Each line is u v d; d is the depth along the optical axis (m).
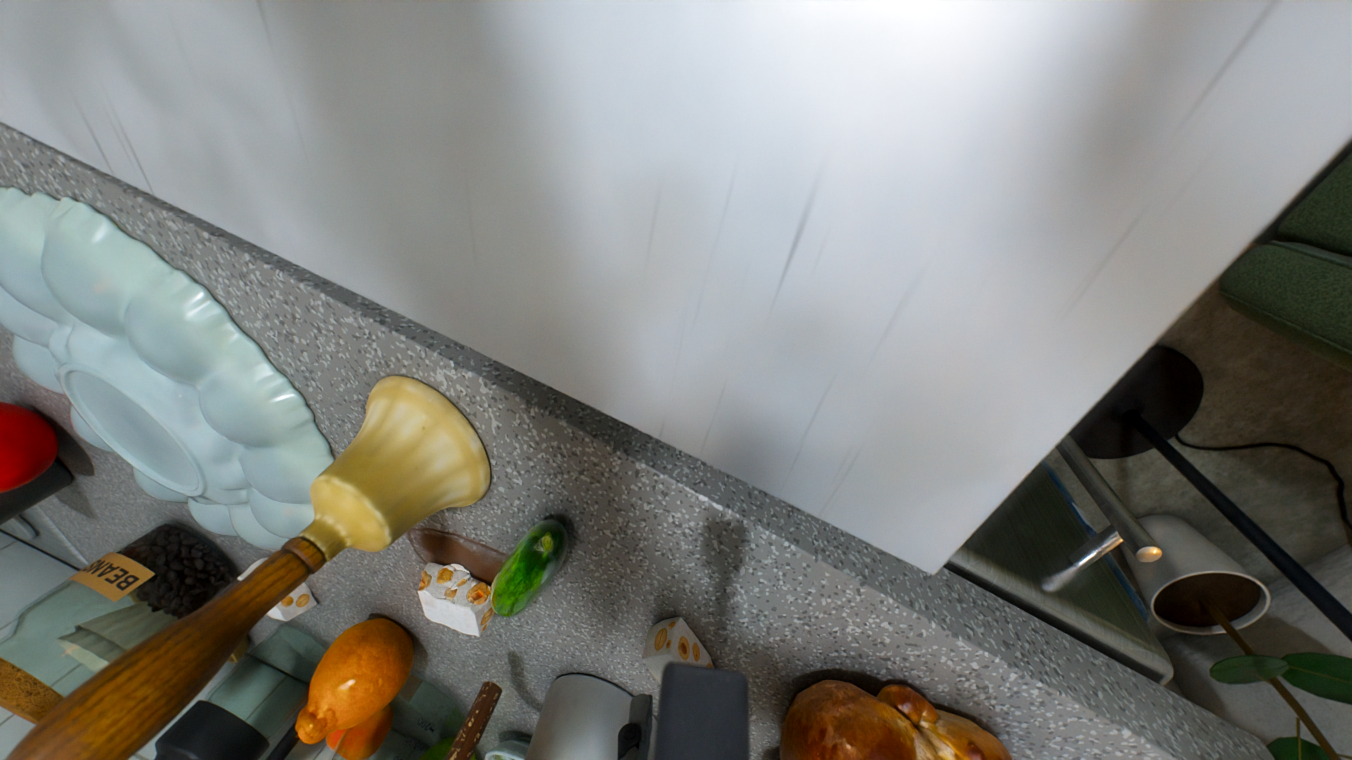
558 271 0.131
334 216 0.145
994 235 0.095
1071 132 0.085
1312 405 0.883
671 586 0.253
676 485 0.211
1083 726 0.210
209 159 0.148
